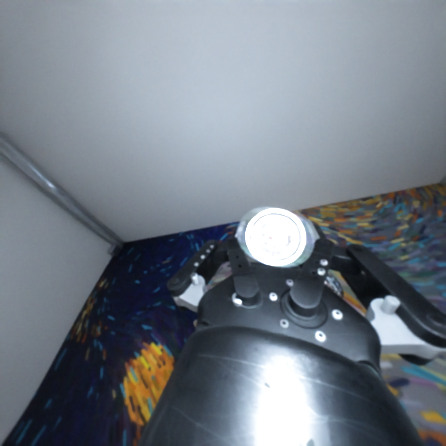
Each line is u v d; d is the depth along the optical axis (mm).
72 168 400
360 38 187
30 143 346
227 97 267
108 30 201
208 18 191
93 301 482
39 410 281
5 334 294
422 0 159
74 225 508
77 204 499
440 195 318
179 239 561
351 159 329
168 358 294
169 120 302
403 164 320
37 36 203
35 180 391
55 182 440
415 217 310
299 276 70
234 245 117
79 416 255
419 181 346
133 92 267
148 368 291
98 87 260
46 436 245
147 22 195
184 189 435
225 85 253
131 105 284
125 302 436
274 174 379
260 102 268
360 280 83
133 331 362
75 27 197
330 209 421
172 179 412
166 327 344
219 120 297
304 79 235
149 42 213
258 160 355
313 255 81
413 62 196
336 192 402
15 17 190
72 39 207
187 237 554
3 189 339
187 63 233
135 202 486
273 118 286
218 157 357
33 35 202
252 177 390
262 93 258
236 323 62
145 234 620
